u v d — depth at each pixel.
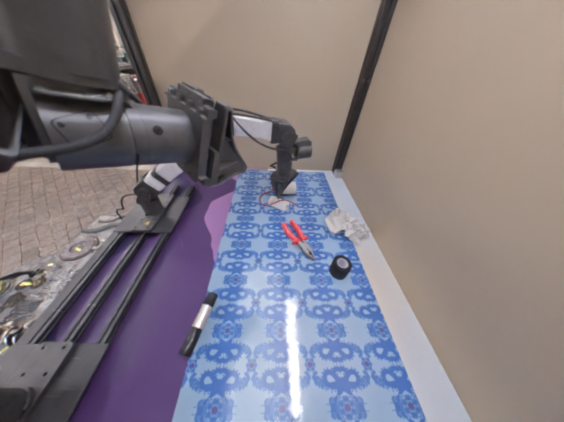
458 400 0.355
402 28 0.538
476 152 0.338
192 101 0.184
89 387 0.345
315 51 0.668
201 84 0.733
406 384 0.368
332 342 0.415
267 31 0.630
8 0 0.088
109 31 0.118
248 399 0.342
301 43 0.653
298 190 0.860
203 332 0.419
